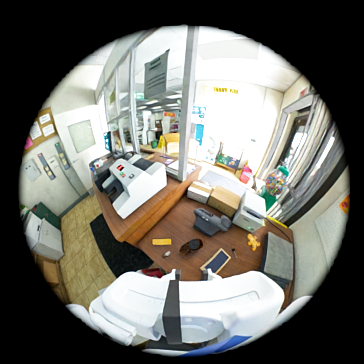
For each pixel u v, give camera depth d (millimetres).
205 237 458
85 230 915
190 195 647
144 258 890
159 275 629
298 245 263
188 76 172
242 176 2181
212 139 2801
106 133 710
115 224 316
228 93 1466
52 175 520
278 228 449
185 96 244
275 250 291
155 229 475
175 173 577
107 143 782
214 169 2673
